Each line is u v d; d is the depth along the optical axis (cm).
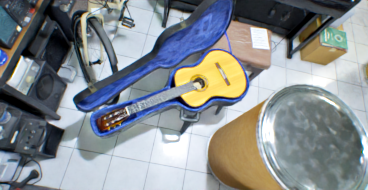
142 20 207.5
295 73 215.0
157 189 157.1
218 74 132.3
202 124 180.3
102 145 161.6
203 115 183.3
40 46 145.0
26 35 105.6
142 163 161.7
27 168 148.5
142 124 172.1
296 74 214.7
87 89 101.2
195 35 123.4
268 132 89.3
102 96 115.0
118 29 199.6
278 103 95.0
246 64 155.6
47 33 149.1
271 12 173.4
